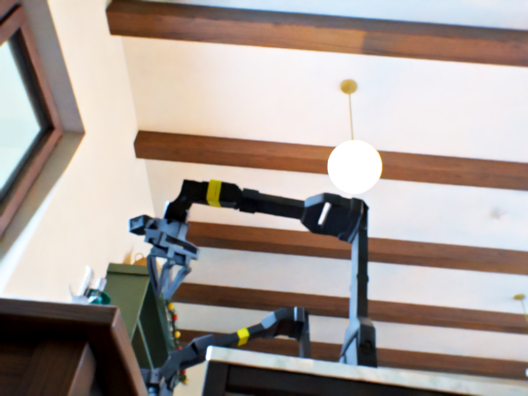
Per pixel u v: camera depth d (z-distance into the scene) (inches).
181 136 131.41
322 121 125.87
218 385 19.67
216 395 19.38
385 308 180.02
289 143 131.18
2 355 22.67
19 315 22.03
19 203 82.10
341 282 176.46
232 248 157.03
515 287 170.12
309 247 153.45
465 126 123.37
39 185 87.73
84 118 96.86
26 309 22.23
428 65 112.11
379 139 128.55
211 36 104.44
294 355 206.55
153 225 38.04
